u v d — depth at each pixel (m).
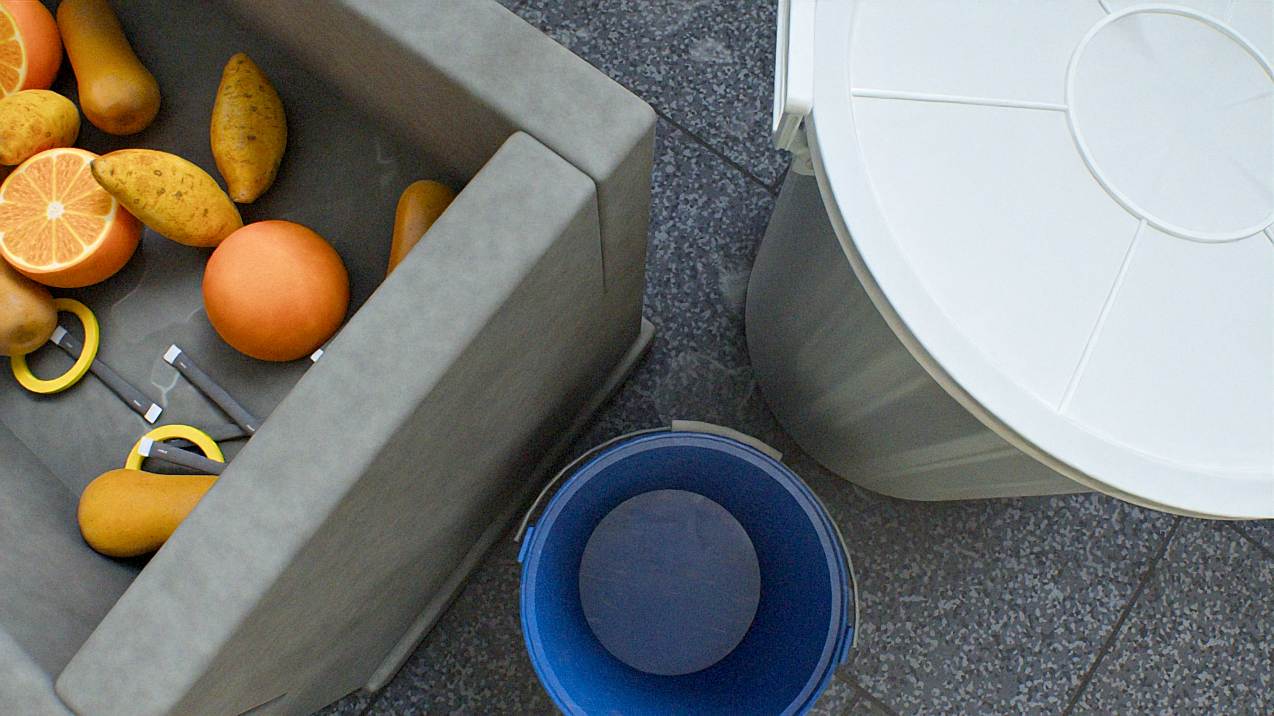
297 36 0.555
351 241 0.604
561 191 0.410
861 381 0.581
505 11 0.436
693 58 1.012
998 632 0.855
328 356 0.390
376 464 0.391
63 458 0.565
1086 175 0.447
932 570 0.871
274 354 0.554
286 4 0.505
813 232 0.549
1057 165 0.447
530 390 0.586
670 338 0.929
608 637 0.848
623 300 0.668
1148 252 0.436
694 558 0.868
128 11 0.652
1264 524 0.882
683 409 0.910
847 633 0.630
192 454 0.549
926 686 0.842
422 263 0.401
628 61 1.011
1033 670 0.846
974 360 0.403
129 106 0.584
